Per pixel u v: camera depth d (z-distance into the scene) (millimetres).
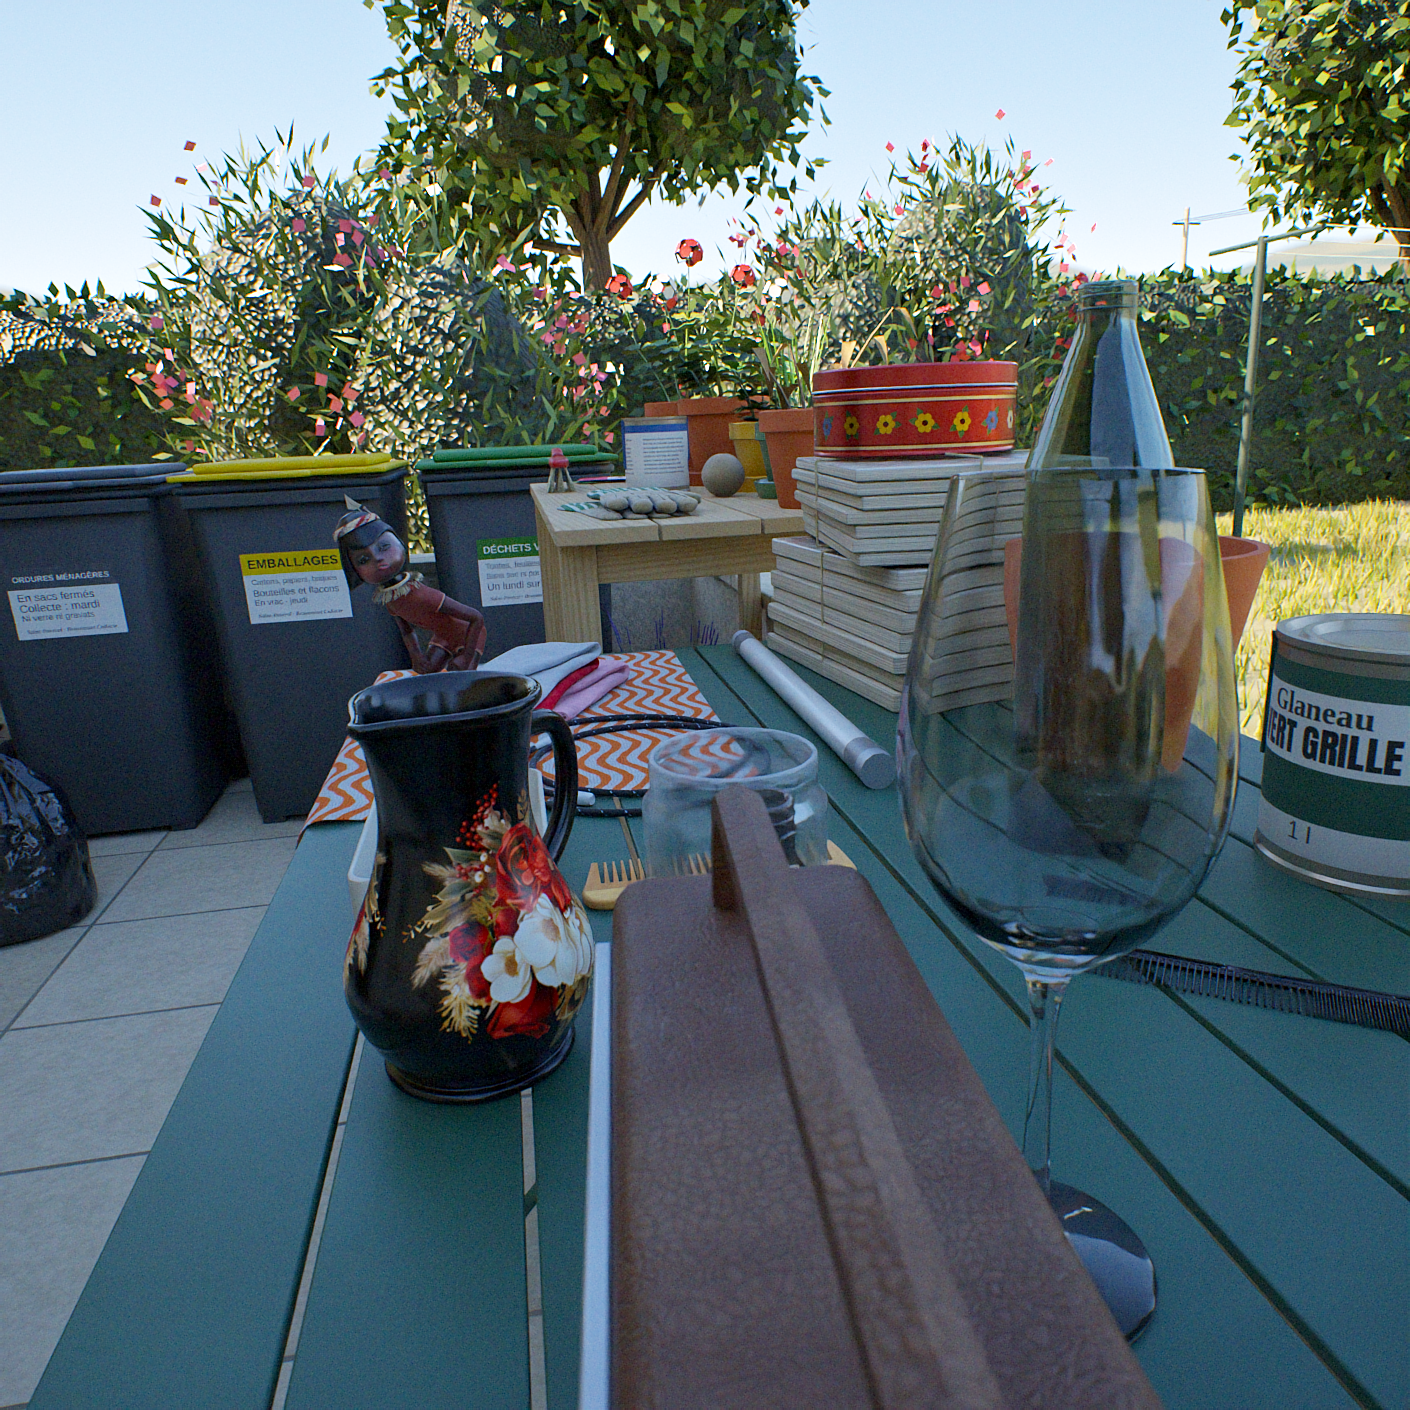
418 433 4338
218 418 4855
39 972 1948
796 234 6064
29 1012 1810
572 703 888
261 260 4701
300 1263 311
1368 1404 255
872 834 612
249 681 2534
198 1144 365
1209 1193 322
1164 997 431
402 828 364
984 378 894
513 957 366
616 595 3281
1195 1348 269
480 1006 360
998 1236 131
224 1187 343
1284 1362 264
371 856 563
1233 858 559
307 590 2493
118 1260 314
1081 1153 342
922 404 890
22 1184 1383
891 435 903
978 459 871
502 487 2501
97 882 2344
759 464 1658
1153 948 470
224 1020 443
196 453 4906
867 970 195
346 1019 440
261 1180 346
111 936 2081
